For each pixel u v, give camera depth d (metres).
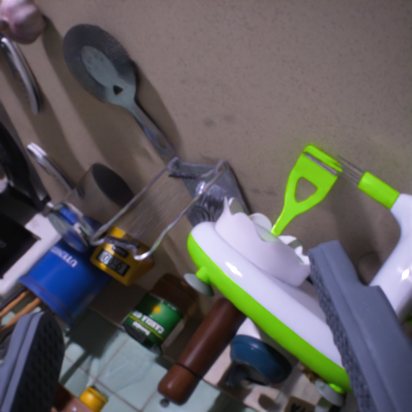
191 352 0.585
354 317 0.104
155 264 0.708
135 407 0.688
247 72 0.323
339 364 0.243
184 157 0.451
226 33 0.308
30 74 0.516
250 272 0.279
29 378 0.122
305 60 0.284
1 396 0.111
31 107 0.559
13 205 0.940
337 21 0.249
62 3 0.389
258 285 0.272
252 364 0.377
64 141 0.596
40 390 0.125
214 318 0.612
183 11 0.316
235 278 0.279
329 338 0.249
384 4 0.223
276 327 0.260
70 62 0.423
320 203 0.375
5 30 0.409
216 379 0.684
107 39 0.374
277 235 0.347
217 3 0.293
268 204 0.421
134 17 0.350
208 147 0.416
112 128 0.496
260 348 0.377
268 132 0.355
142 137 0.472
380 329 0.098
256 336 0.386
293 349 0.256
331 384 0.252
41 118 0.591
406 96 0.255
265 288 0.270
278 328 0.259
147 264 0.681
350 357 0.099
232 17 0.294
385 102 0.268
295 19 0.266
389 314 0.101
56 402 0.689
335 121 0.305
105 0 0.354
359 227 0.365
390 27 0.230
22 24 0.395
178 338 0.746
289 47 0.285
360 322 0.102
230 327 0.608
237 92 0.344
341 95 0.286
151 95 0.412
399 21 0.224
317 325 0.253
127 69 0.385
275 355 0.375
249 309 0.271
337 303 0.111
